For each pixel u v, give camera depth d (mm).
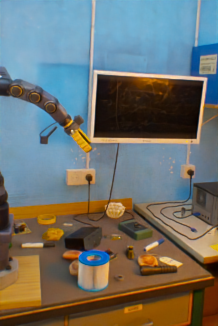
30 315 1081
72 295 1165
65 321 1181
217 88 1856
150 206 2040
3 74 1201
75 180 1883
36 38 1757
